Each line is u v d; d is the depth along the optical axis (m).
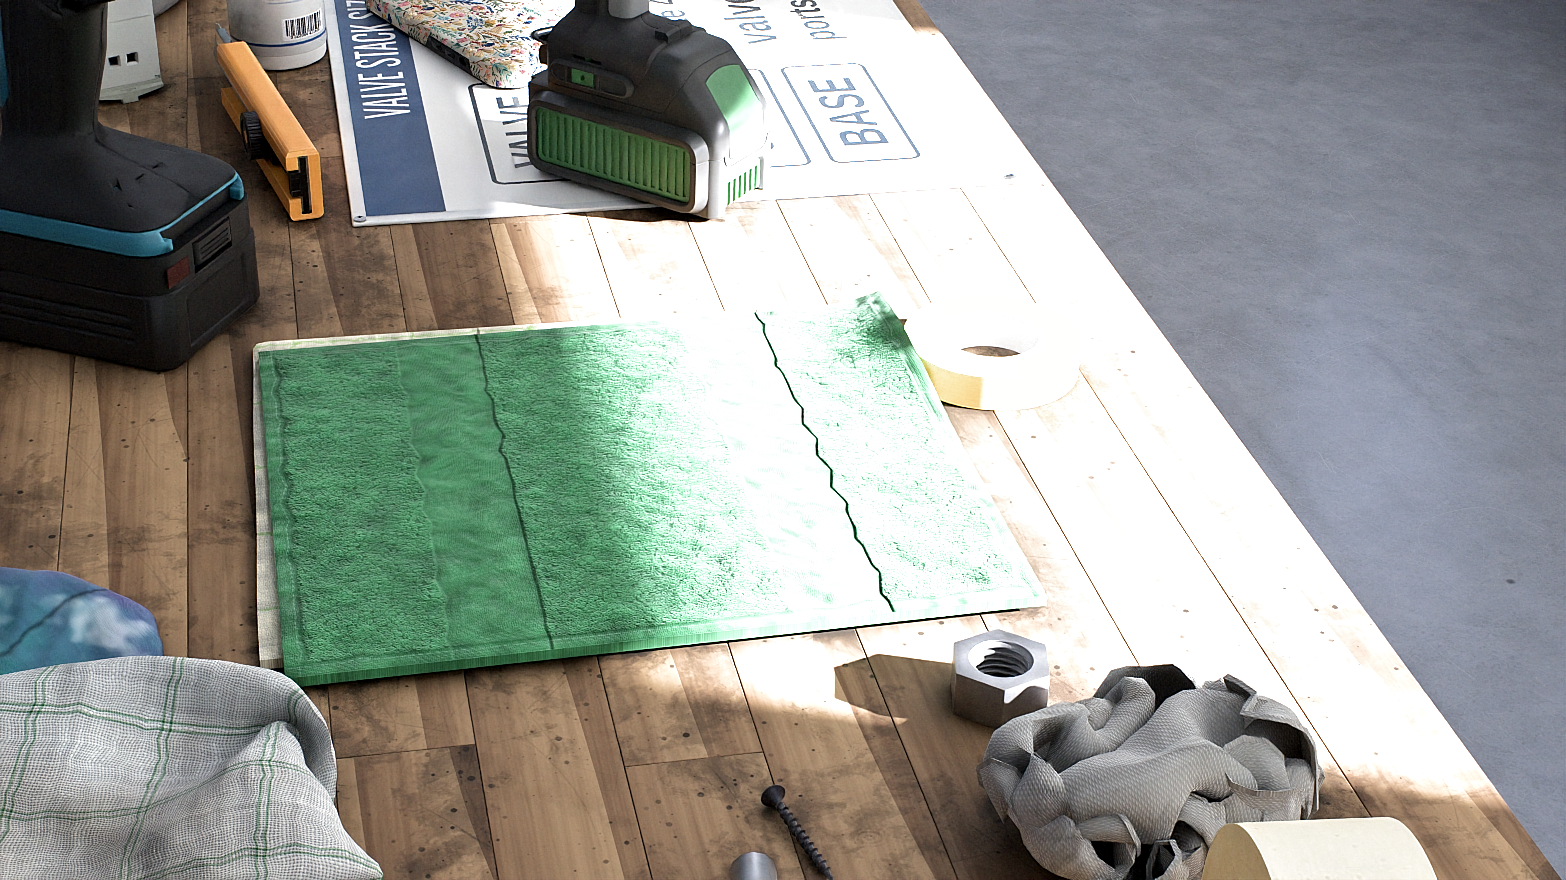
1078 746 0.730
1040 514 0.901
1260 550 0.883
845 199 1.137
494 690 0.798
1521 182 3.313
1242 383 2.802
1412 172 3.333
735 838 0.736
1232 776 0.718
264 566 0.851
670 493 0.892
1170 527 0.895
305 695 0.760
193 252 0.972
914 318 1.001
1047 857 0.705
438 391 0.954
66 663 0.794
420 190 1.129
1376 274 3.057
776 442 0.926
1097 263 1.085
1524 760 2.201
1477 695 2.285
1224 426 0.961
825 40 1.307
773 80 1.256
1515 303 2.995
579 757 0.769
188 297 0.976
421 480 0.896
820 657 0.819
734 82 1.107
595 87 1.109
